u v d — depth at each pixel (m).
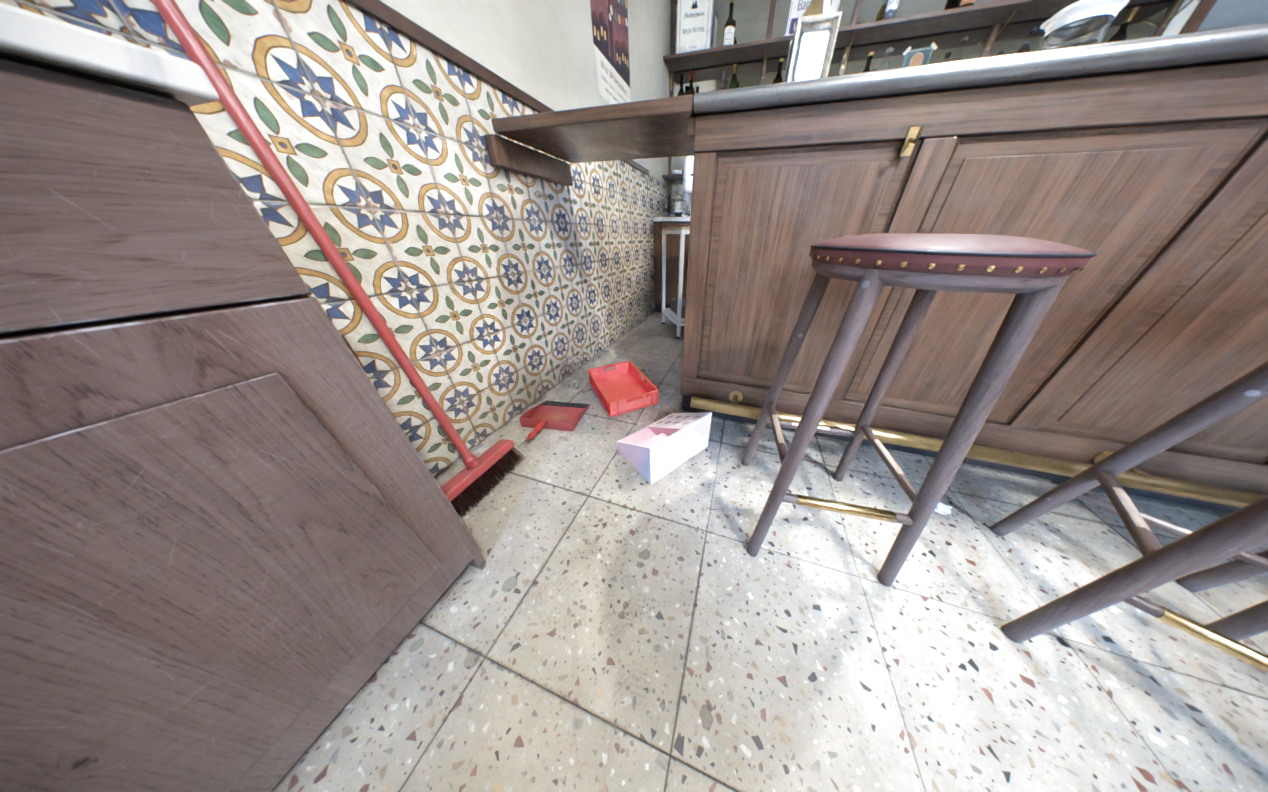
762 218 0.804
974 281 0.329
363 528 0.406
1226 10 2.556
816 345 0.938
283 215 0.542
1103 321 0.692
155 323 0.239
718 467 0.973
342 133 0.599
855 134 0.656
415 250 0.763
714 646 0.548
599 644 0.548
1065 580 0.664
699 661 0.528
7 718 0.208
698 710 0.474
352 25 0.588
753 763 0.427
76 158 0.203
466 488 0.793
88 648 0.233
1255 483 0.759
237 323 0.279
